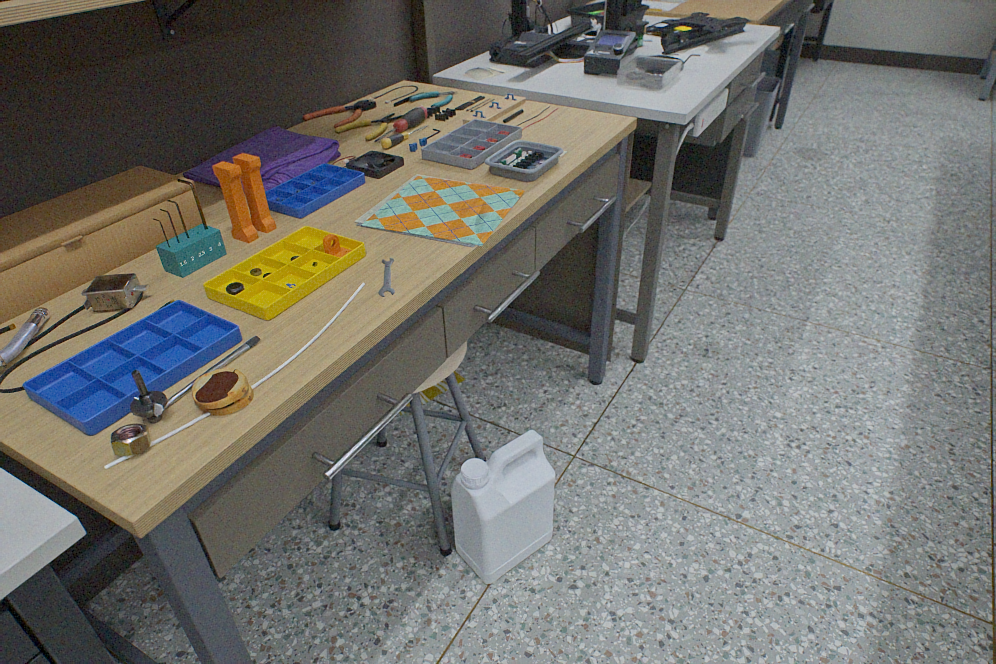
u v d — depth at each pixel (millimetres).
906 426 1765
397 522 1538
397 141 1373
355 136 1425
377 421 877
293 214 1109
